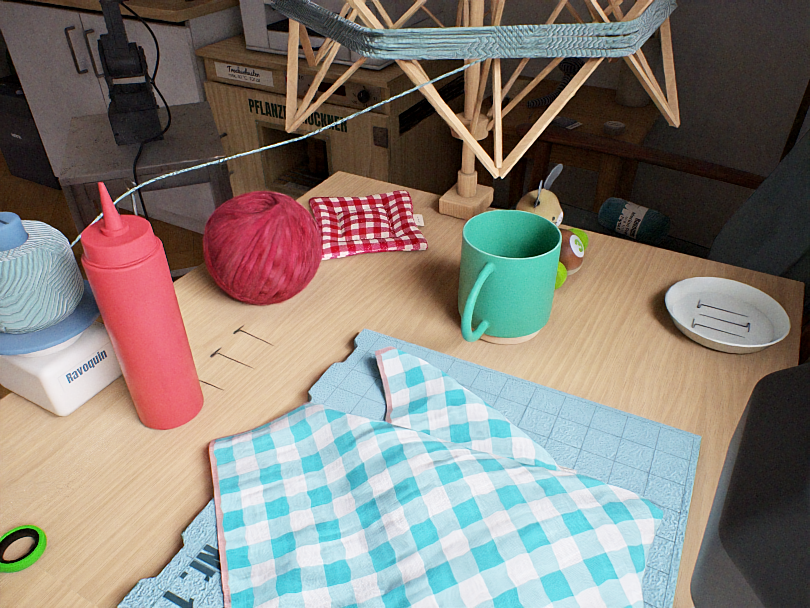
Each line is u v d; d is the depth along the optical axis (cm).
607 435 48.6
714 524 6.1
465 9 76.9
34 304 46.9
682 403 53.2
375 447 44.6
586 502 40.3
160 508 45.2
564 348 59.0
